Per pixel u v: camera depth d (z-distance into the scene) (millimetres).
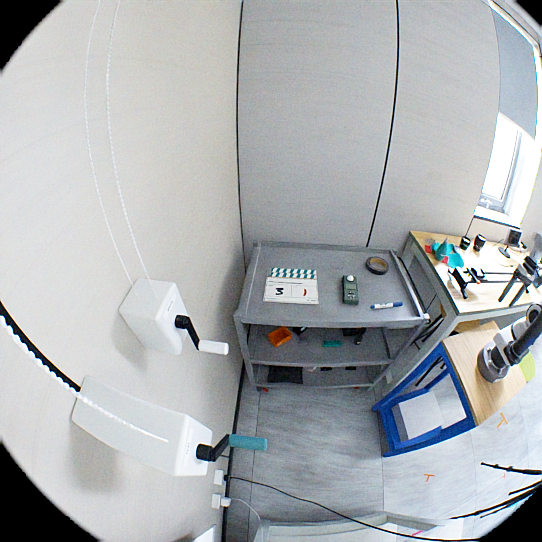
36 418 64
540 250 353
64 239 171
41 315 127
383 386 1287
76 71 100
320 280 933
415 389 1234
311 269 987
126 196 293
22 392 61
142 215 348
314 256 1061
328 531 405
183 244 536
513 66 422
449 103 718
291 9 525
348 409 1172
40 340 118
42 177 119
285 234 1232
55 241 155
